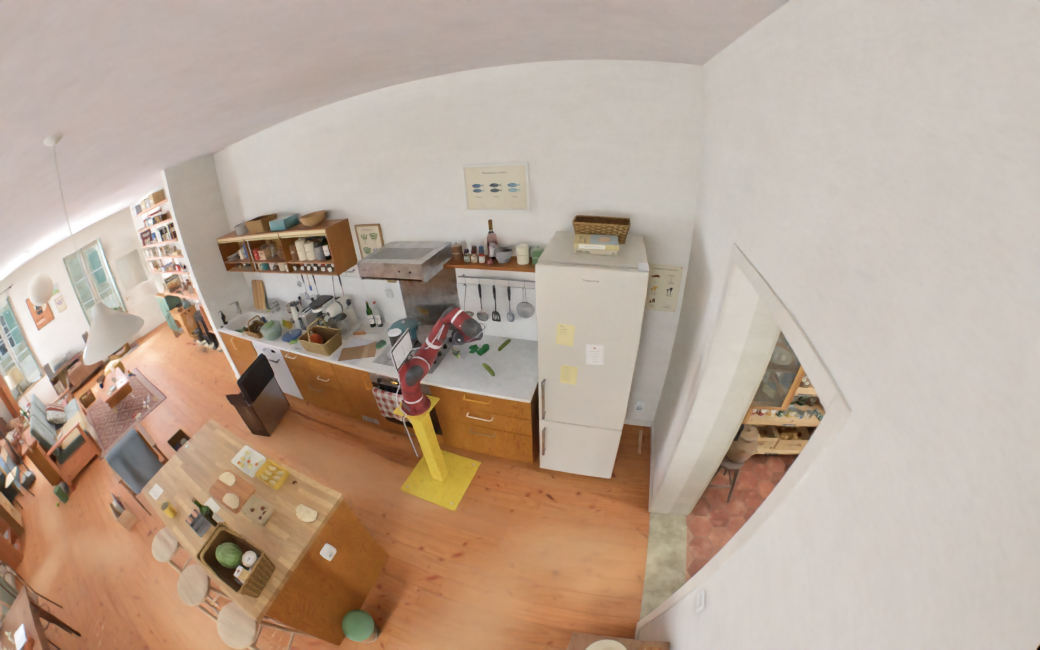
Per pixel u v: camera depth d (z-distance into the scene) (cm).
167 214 390.7
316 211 288.2
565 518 233.5
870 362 41.7
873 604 20.6
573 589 182.9
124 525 153.7
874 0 20.8
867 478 35.4
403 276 240.2
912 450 26.4
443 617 167.1
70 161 59.8
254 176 294.1
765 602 51.2
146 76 49.3
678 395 215.4
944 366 22.9
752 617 53.1
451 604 175.9
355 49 111.3
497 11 93.2
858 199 45.4
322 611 133.0
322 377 301.7
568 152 211.4
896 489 27.3
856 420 43.1
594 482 260.2
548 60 180.3
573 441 244.6
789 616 39.8
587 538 216.8
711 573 87.2
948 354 22.3
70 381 313.2
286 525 139.9
